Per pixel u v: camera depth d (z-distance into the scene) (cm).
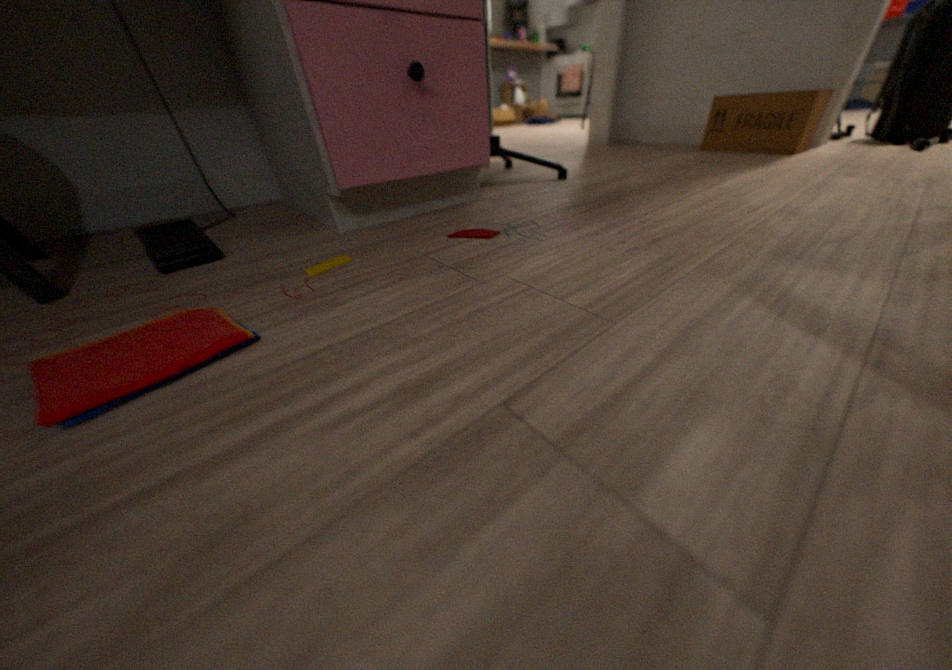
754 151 132.7
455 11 60.3
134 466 23.2
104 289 49.9
